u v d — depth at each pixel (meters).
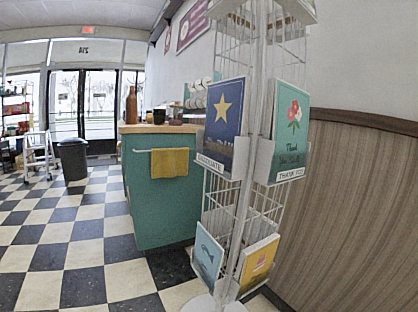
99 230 1.175
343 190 0.447
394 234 0.280
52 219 1.124
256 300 0.739
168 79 1.969
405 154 0.264
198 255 0.420
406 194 0.260
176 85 1.718
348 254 0.409
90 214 1.358
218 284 0.342
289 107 0.249
